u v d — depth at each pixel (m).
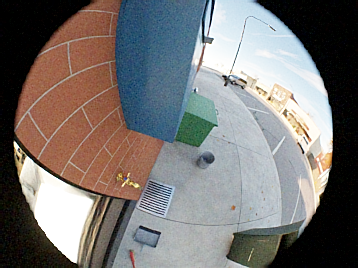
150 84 0.190
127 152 0.405
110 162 0.286
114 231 0.466
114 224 0.508
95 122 0.180
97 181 0.219
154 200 0.850
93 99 0.148
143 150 0.623
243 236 0.387
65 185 0.270
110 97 0.202
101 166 0.237
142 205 0.786
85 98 0.125
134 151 0.481
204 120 0.998
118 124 0.284
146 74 0.172
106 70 0.143
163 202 0.850
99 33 0.052
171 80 0.173
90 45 0.059
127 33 0.091
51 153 0.061
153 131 0.314
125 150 0.382
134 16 0.054
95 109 0.166
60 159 0.085
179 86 0.179
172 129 0.281
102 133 0.218
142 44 0.116
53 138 0.066
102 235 0.286
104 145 0.238
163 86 0.188
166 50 0.124
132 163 0.493
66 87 0.067
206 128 1.099
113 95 0.210
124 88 0.212
